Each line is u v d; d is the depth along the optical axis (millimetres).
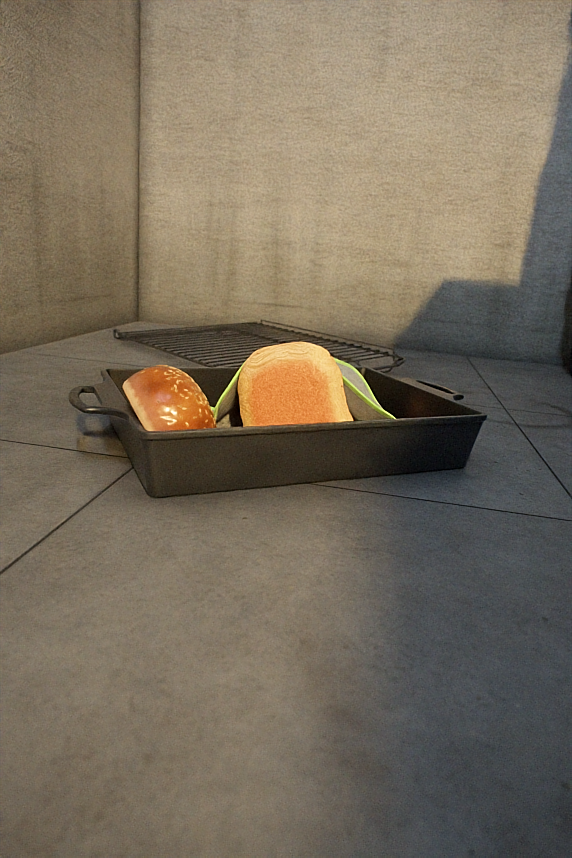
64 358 964
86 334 1212
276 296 1382
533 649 322
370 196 1286
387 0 1181
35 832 202
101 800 215
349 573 383
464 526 466
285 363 539
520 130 1201
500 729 264
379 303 1344
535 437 733
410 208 1278
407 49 1198
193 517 443
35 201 990
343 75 1231
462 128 1219
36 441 575
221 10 1238
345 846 206
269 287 1379
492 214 1253
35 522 416
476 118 1209
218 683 277
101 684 271
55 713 252
